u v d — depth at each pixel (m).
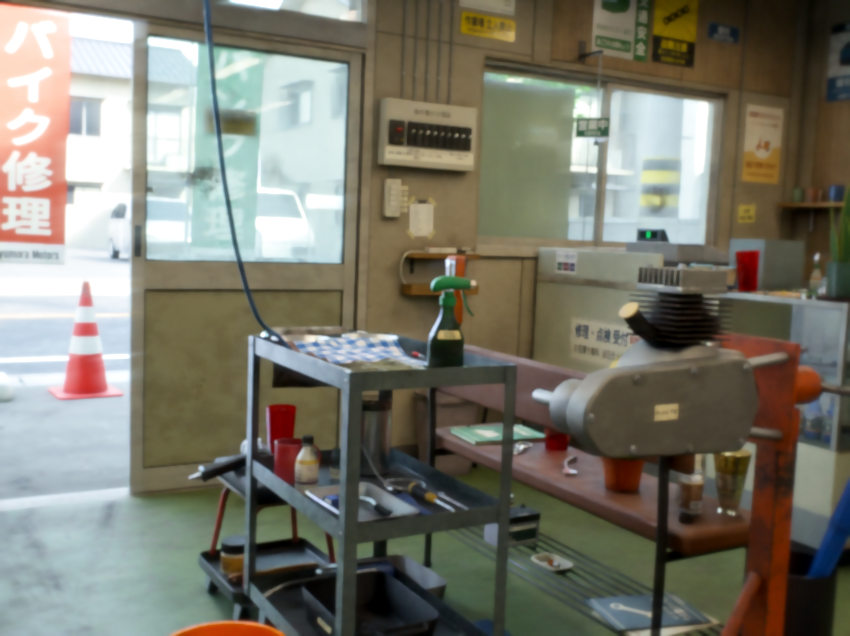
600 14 4.434
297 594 2.336
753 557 1.602
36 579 2.705
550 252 4.290
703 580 2.908
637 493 2.276
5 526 3.155
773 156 5.139
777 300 3.169
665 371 1.291
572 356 4.158
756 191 5.104
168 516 3.331
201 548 3.017
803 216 5.221
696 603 2.720
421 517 1.884
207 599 2.609
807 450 3.074
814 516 3.051
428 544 2.917
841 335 2.953
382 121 3.879
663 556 2.005
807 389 1.559
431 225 4.091
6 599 2.555
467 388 2.709
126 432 4.624
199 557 2.621
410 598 2.167
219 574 2.568
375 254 3.970
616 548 3.177
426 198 4.066
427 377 1.856
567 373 2.288
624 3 4.500
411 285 3.965
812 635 1.823
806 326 4.698
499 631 2.012
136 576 2.757
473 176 4.175
